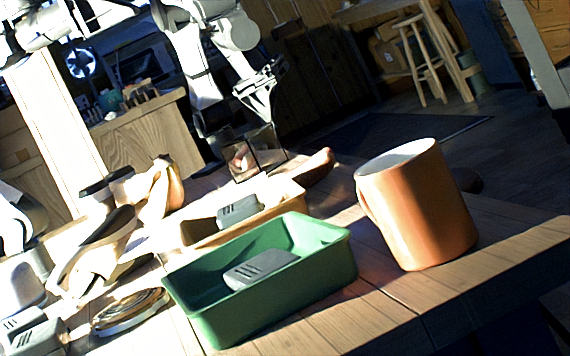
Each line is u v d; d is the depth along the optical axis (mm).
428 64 6135
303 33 7643
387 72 7433
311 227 989
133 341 1035
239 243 1075
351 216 1127
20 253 1655
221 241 1160
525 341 799
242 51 1774
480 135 4782
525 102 5049
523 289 736
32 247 1670
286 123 7628
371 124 6687
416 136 5507
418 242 812
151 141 3763
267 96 1798
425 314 729
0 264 1866
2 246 6759
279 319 864
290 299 863
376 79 7617
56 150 2213
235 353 839
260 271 896
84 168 2220
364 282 865
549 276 739
